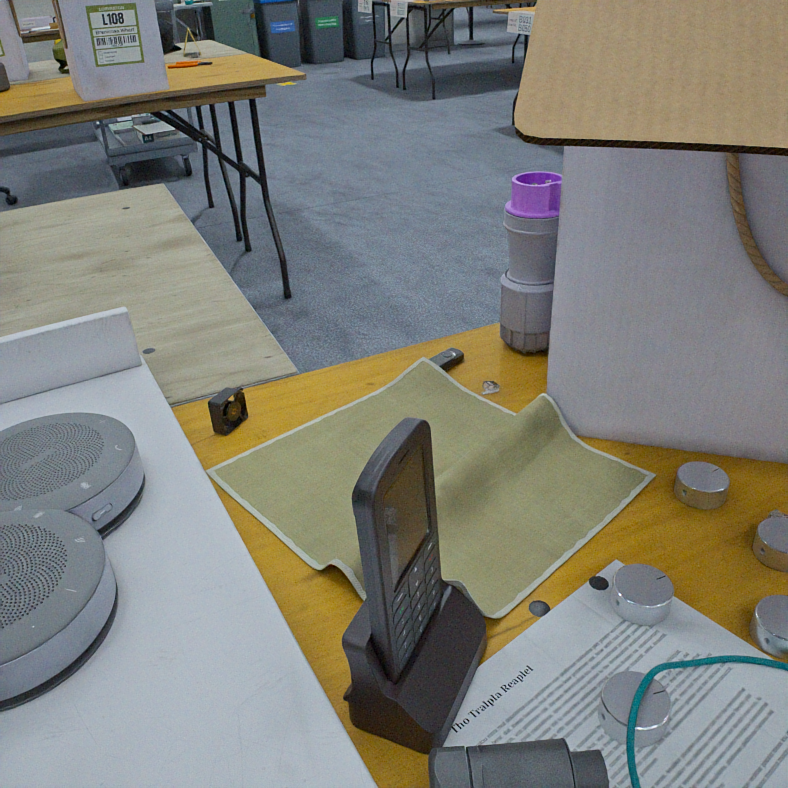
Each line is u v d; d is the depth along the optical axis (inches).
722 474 20.25
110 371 25.58
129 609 16.38
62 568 15.53
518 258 25.96
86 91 82.40
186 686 14.59
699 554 18.59
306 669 14.82
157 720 13.94
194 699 14.32
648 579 17.11
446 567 18.55
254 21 291.01
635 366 21.33
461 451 22.69
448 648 15.30
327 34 307.27
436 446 22.96
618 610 16.99
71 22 78.44
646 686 14.46
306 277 113.09
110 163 157.56
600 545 19.04
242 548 17.88
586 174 18.94
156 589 16.87
